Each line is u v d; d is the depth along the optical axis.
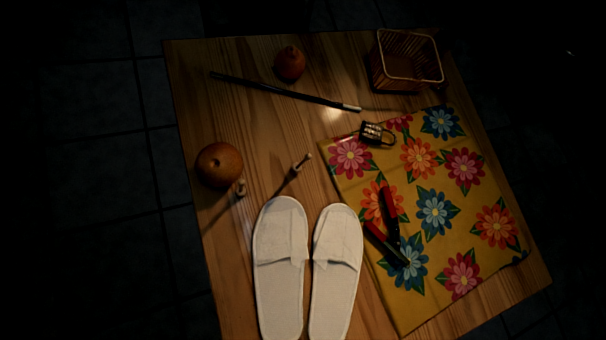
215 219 0.476
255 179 0.516
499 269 0.609
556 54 1.939
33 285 0.944
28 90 1.108
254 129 0.543
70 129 1.111
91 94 1.170
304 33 0.645
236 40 0.588
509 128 1.851
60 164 1.067
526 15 2.058
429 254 0.570
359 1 1.787
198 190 0.482
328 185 0.554
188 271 1.087
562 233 1.716
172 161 1.187
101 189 1.082
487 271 0.599
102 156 1.116
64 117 1.117
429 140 0.655
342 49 0.664
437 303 0.544
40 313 0.928
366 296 0.512
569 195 1.831
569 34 1.374
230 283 0.455
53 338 0.920
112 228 1.056
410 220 0.580
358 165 0.582
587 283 1.658
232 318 0.441
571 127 2.046
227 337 0.432
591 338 1.553
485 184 0.647
